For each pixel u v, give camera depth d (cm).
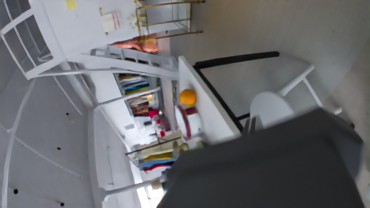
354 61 38.9
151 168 370.8
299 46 70.1
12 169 146.6
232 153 6.7
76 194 349.4
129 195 888.7
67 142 413.3
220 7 128.8
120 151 1105.0
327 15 43.5
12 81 190.6
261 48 102.7
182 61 68.1
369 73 32.1
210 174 6.5
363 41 30.0
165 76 322.6
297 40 69.8
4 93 162.2
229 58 77.0
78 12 144.1
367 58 30.9
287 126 5.9
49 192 235.4
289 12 65.8
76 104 564.1
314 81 67.9
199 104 63.3
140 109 1068.9
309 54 65.4
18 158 174.4
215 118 51.6
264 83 112.9
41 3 102.1
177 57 330.5
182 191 6.3
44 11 113.1
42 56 206.0
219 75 181.3
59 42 160.4
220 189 5.2
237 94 156.7
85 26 165.0
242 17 107.7
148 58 312.3
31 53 268.1
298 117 5.9
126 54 300.5
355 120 45.0
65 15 136.8
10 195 114.8
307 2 50.8
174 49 334.0
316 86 67.4
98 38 189.3
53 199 237.8
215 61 74.4
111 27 178.5
